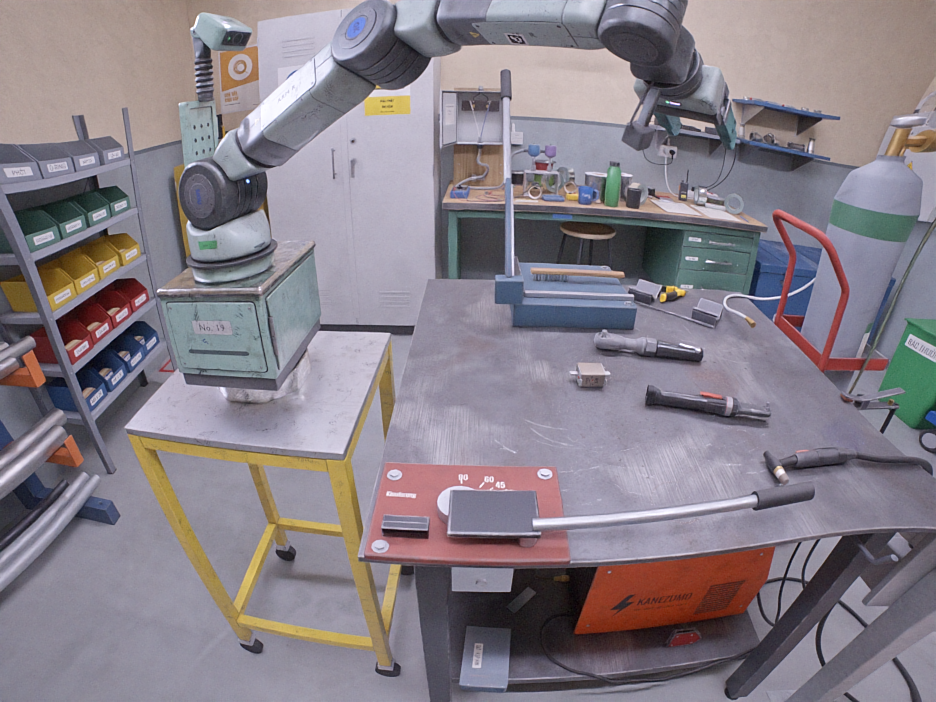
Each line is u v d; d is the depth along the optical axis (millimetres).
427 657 838
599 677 972
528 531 577
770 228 2986
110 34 1865
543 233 3121
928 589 696
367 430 2171
